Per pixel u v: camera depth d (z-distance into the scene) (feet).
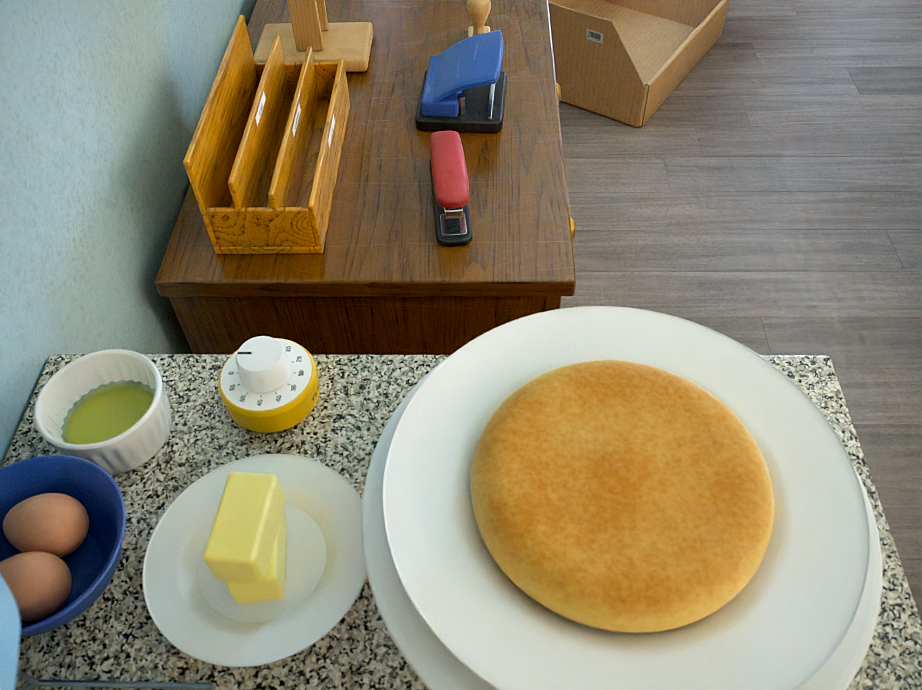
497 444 1.504
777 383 1.645
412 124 3.218
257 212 2.619
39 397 1.905
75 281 2.348
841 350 5.929
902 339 5.979
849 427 1.966
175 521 1.795
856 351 5.919
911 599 1.690
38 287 2.152
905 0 9.120
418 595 1.379
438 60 3.283
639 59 8.457
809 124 7.688
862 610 1.412
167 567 1.729
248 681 1.622
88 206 2.424
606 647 1.335
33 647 1.677
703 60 8.440
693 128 7.695
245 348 1.932
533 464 1.473
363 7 3.827
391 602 1.446
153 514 1.868
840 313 6.158
